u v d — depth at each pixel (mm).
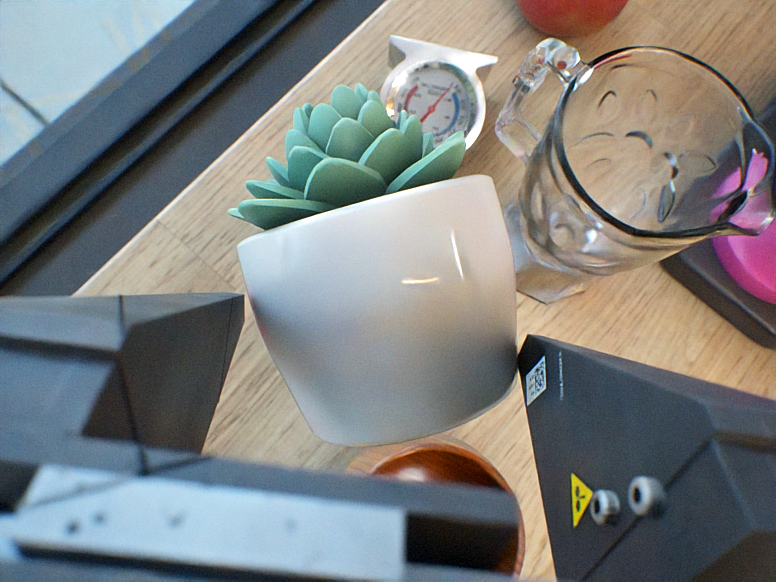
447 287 149
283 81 425
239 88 421
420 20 369
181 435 121
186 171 403
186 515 62
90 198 387
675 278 334
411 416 156
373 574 60
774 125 342
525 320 326
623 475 108
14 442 66
